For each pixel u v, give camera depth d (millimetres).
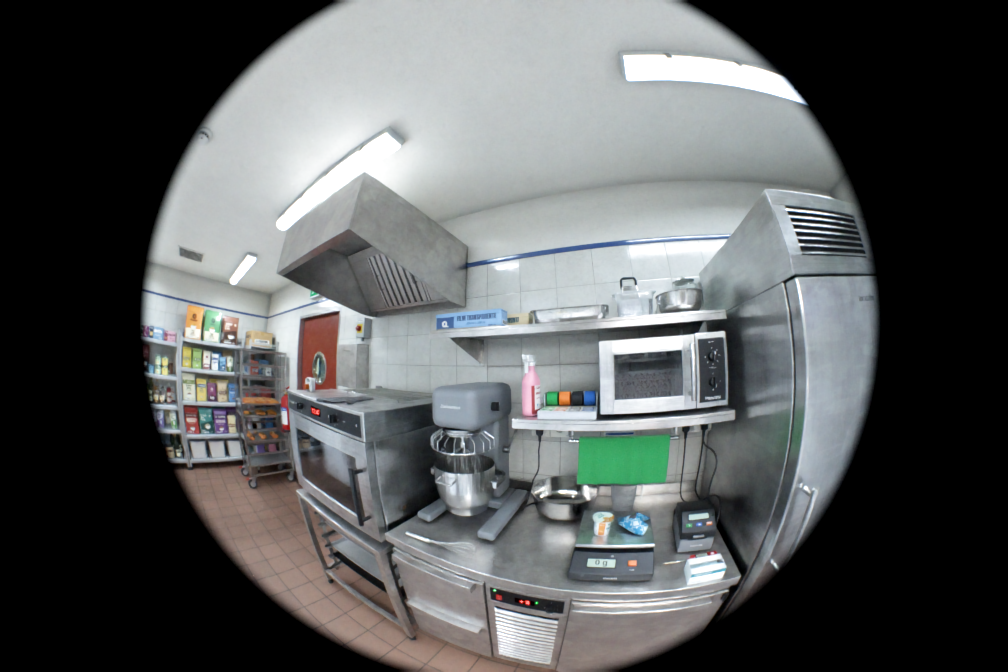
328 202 906
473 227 1613
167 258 1060
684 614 302
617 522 680
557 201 1425
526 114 851
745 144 725
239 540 699
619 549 554
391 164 1090
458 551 674
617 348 860
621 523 636
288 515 1387
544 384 1295
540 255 1410
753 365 575
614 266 1251
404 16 345
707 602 273
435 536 755
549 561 617
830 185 603
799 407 322
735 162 875
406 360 1647
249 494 1378
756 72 298
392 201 981
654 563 499
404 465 937
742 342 654
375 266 1534
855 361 228
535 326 987
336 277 1476
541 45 516
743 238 571
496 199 1490
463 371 1475
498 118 873
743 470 533
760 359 533
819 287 310
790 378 375
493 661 463
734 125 647
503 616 524
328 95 577
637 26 366
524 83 691
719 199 1060
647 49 451
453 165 1163
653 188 1219
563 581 506
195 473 1049
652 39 401
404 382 1629
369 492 750
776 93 321
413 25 391
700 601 292
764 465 420
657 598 357
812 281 322
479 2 338
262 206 1111
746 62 302
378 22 340
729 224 1029
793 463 293
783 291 404
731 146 780
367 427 805
